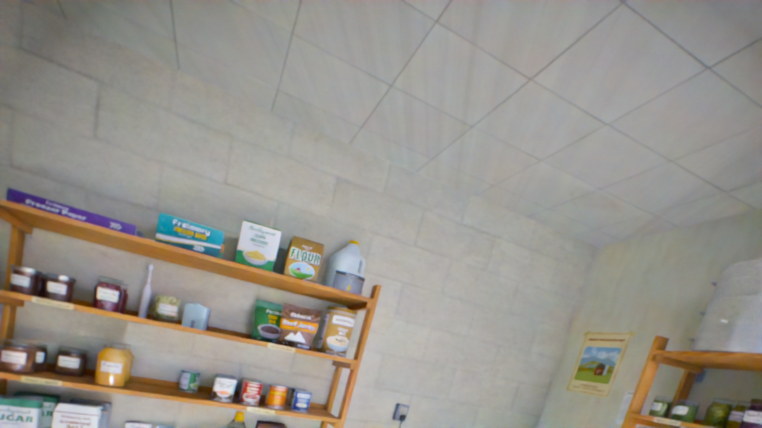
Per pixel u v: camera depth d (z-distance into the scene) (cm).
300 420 209.3
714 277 186.5
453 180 200.2
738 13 99.9
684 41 108.9
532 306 241.0
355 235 196.6
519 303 237.5
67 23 147.2
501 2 107.5
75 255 162.0
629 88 126.1
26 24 143.9
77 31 148.4
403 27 120.2
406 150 181.9
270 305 183.7
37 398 156.3
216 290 181.8
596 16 106.5
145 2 131.5
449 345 228.3
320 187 186.3
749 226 178.4
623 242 232.4
